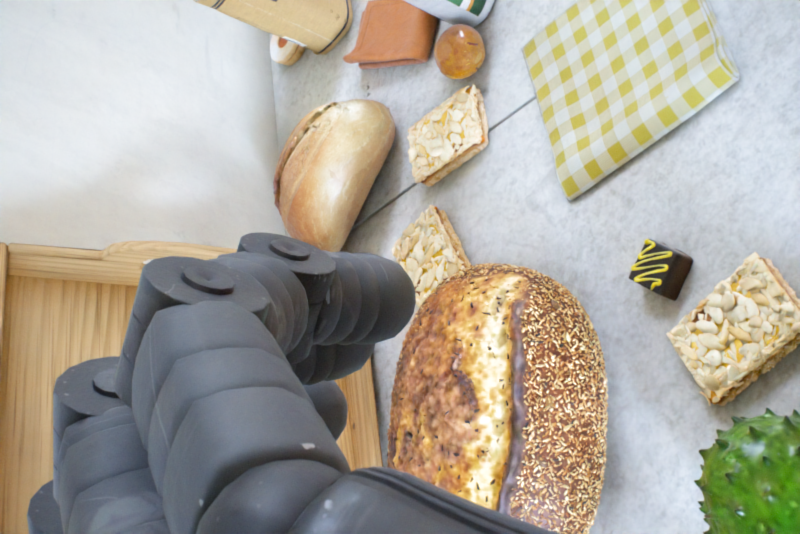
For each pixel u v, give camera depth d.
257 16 0.978
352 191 0.884
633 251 0.691
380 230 0.911
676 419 0.637
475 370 0.658
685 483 0.623
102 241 0.883
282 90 1.094
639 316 0.675
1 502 0.721
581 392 0.641
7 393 0.758
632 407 0.664
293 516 0.063
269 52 1.133
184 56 1.043
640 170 0.701
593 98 0.741
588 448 0.637
